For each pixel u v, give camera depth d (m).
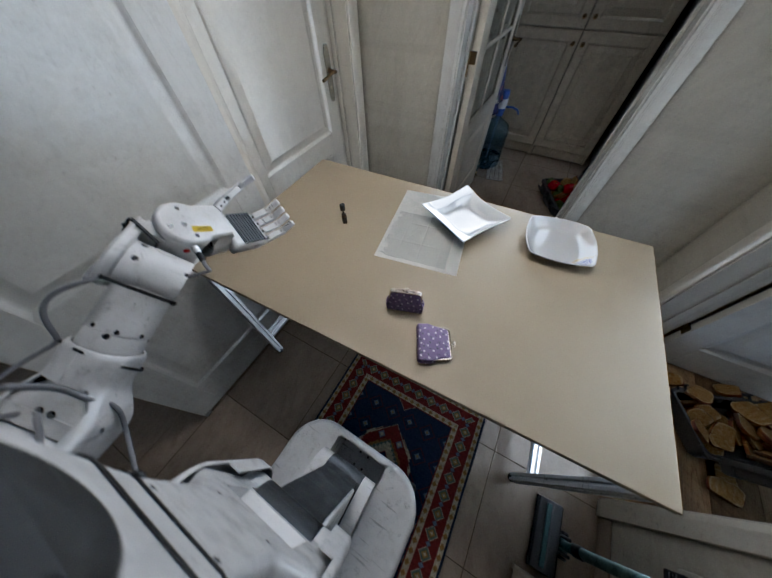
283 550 0.256
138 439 1.295
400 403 1.355
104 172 0.665
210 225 0.446
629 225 1.338
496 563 1.014
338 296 0.807
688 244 1.268
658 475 0.530
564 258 0.863
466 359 0.681
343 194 1.117
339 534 0.380
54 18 0.517
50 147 0.575
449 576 0.996
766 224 0.927
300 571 0.252
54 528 0.093
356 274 0.857
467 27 1.120
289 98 1.225
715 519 0.714
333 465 0.740
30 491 0.100
